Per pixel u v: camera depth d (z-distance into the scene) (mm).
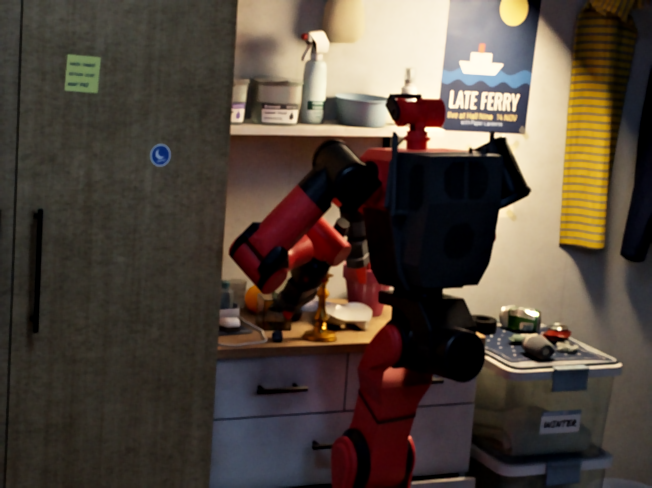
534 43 4855
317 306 4574
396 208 3803
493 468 4495
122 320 3852
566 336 4669
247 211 4580
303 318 4486
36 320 3718
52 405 3822
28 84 3647
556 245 5033
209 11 3788
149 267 3853
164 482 3981
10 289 3724
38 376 3793
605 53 4904
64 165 3718
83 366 3834
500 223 4933
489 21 4778
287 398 4247
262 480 4264
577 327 5127
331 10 4501
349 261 4443
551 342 4682
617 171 5071
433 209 3721
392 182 3764
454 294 4916
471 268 3832
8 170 3667
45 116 3677
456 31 4739
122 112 3750
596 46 4917
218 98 3840
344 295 4761
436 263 3778
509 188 3974
